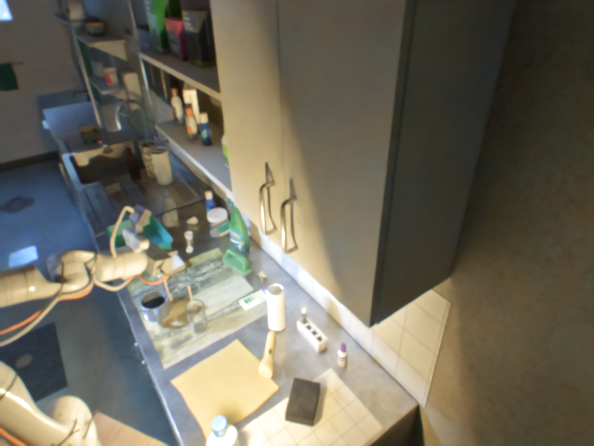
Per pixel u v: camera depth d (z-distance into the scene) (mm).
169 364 1258
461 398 987
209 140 1555
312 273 890
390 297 760
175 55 1499
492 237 767
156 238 1843
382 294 736
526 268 728
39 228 3605
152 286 1568
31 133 4667
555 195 645
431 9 499
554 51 582
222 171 1370
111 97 3845
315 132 707
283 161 842
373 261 684
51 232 3547
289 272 1606
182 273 1632
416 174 635
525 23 602
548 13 573
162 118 2496
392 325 1126
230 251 1611
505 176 706
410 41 504
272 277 1607
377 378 1209
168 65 1401
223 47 907
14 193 4180
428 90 564
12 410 749
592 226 613
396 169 597
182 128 1744
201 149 1539
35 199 4064
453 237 816
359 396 1159
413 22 492
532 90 623
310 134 723
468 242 818
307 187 790
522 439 865
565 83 583
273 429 1079
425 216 710
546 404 785
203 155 1489
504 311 798
